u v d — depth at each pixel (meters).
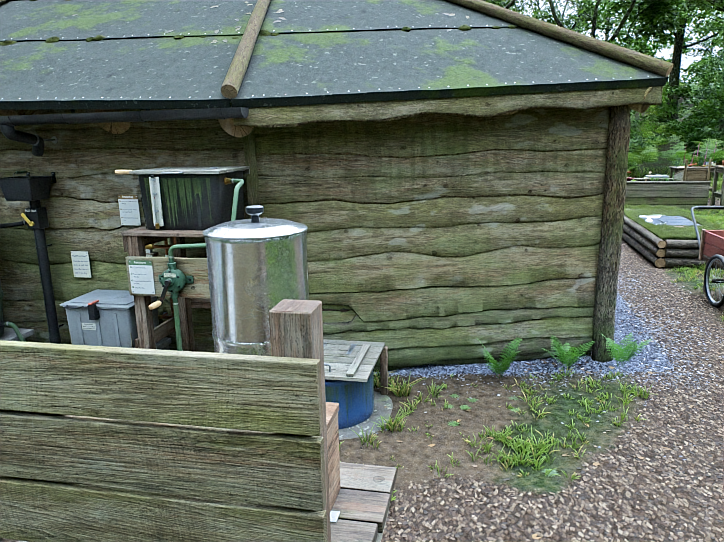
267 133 3.759
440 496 2.789
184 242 3.888
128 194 4.005
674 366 4.238
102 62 3.892
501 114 3.686
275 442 0.956
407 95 3.503
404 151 3.898
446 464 3.053
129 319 3.674
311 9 4.386
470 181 4.013
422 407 3.681
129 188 3.997
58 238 4.206
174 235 3.308
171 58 3.823
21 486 1.089
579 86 3.714
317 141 3.810
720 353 4.456
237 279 1.192
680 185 11.589
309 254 3.961
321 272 4.006
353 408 3.443
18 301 4.402
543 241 4.181
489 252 4.152
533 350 4.362
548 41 4.172
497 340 4.299
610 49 3.965
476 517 2.633
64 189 4.100
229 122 3.443
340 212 3.934
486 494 2.798
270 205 3.862
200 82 3.499
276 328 0.935
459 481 2.904
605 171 4.122
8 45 4.322
